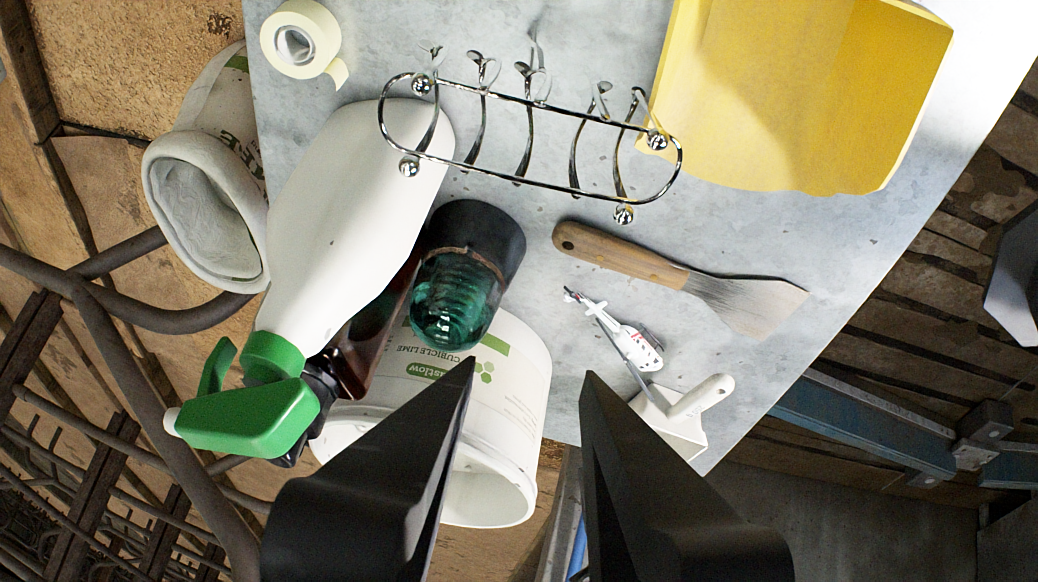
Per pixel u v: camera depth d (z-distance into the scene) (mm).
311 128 501
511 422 569
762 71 376
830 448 2251
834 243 468
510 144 473
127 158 1537
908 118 286
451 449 142
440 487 136
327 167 416
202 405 333
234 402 331
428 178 432
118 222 1751
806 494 2409
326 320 368
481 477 699
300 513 89
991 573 2115
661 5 363
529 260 564
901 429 1864
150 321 1193
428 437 123
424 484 110
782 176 432
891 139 304
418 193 420
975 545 2324
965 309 1563
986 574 2146
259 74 467
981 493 2317
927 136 375
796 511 2361
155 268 1911
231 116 1023
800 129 400
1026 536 1979
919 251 1464
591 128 446
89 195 1661
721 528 103
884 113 308
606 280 561
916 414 1895
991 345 1637
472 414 545
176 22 1166
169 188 1109
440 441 122
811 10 335
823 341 555
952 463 1867
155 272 1926
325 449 630
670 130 425
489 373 575
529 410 595
